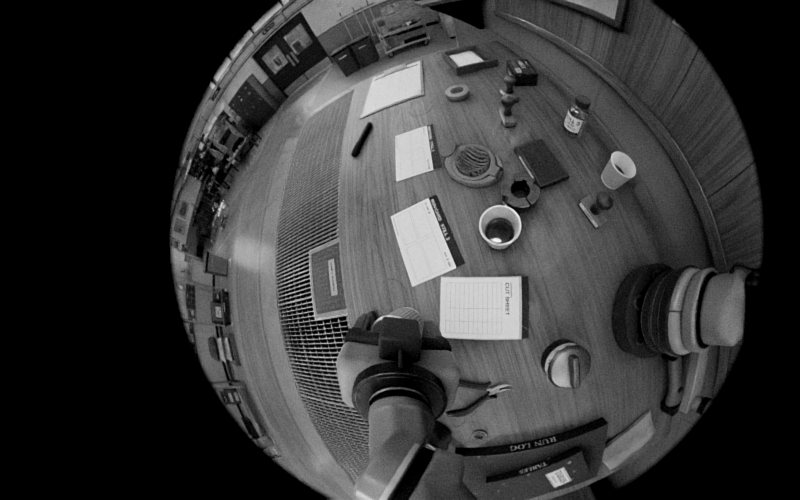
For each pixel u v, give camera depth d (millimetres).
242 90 1683
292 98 3133
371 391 91
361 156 454
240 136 2132
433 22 2912
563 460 151
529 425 231
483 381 273
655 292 195
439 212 369
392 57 2419
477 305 306
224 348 980
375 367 100
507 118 398
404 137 445
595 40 208
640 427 153
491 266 330
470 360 287
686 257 219
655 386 193
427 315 319
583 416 217
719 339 55
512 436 227
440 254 345
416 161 415
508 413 247
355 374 98
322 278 1336
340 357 101
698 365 90
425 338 164
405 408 80
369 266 360
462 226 357
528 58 514
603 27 162
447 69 536
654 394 186
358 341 130
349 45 2006
